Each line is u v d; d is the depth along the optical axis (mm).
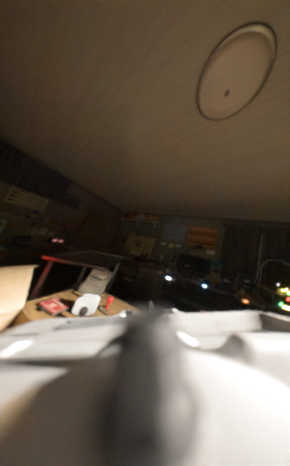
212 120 742
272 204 1590
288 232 1969
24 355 54
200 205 2086
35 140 1281
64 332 71
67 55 604
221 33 462
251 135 801
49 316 396
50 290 1717
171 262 2302
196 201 1961
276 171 1050
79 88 733
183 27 465
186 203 2122
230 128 784
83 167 1625
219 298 2040
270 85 567
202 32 467
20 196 1597
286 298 1380
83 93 755
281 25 424
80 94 764
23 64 674
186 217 2795
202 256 2372
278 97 601
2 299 314
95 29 510
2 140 1372
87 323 82
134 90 689
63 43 567
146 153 1147
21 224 1667
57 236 2114
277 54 482
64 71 668
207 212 2347
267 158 944
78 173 1824
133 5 442
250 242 2128
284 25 423
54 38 558
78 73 664
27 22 528
